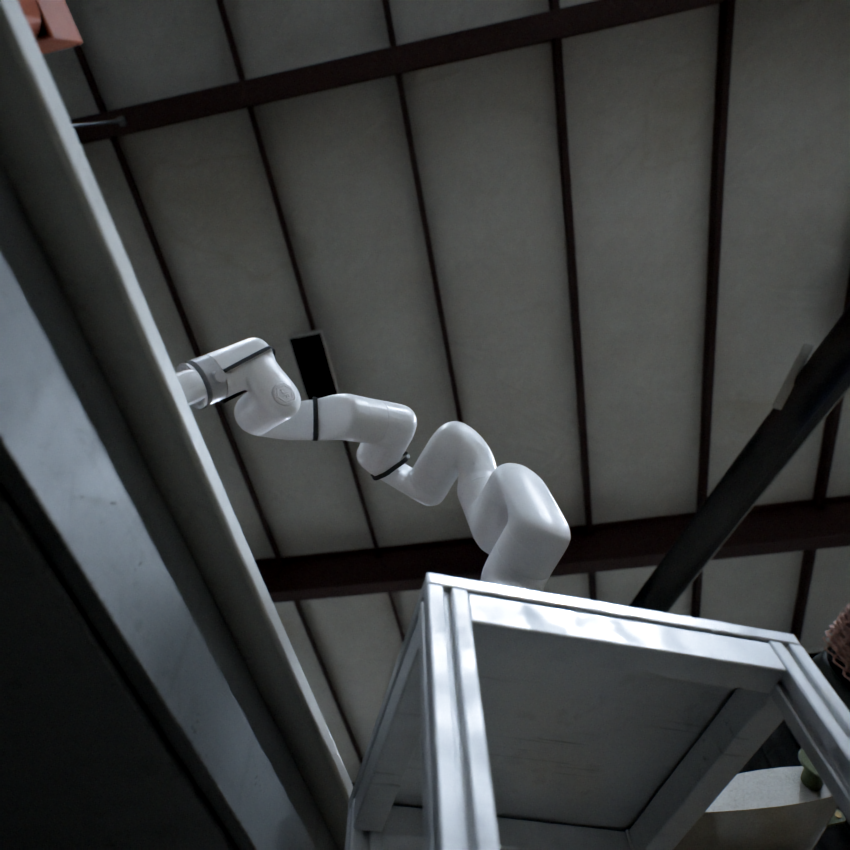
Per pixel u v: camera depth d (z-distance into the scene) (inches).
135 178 258.08
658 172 244.96
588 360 288.09
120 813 24.11
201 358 36.61
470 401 302.09
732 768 26.74
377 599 374.10
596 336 281.66
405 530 344.63
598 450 312.31
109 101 243.27
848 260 259.49
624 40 223.03
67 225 18.98
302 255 270.49
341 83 208.51
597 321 278.02
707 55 225.08
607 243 259.86
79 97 242.67
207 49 231.95
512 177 248.77
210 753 23.97
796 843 52.17
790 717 23.11
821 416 112.05
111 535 20.13
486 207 254.92
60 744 21.86
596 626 23.08
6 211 17.82
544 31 198.05
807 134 235.23
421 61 204.04
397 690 24.47
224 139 247.20
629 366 287.60
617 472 317.87
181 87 238.12
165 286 280.76
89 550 18.85
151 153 251.59
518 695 26.08
